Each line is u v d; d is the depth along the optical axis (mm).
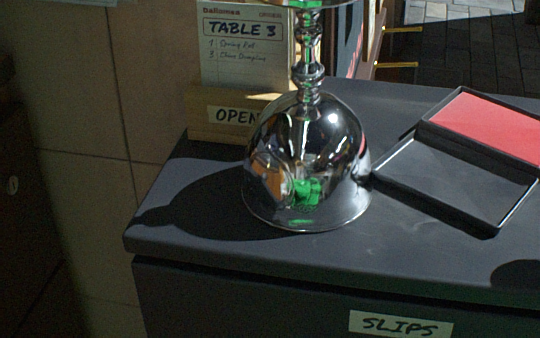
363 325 464
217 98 532
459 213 469
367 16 695
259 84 534
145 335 966
